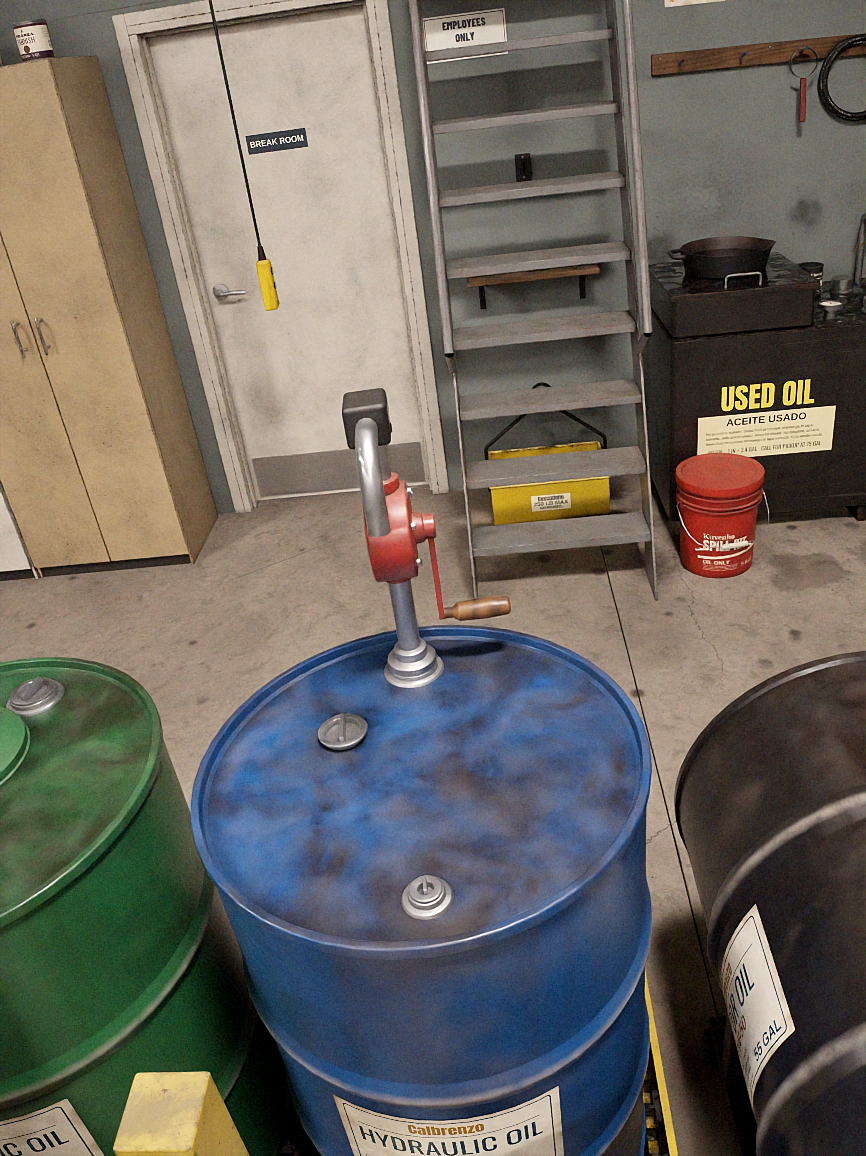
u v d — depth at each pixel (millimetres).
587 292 3687
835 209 3488
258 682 3070
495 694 1265
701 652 2923
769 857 1213
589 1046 1091
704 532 3203
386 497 1170
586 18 3179
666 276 3324
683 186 3464
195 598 3608
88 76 3157
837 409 3259
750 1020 1143
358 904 981
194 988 1298
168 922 1229
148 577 3806
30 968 1053
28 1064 1107
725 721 1455
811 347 3144
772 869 1204
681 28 3185
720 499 3108
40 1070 1117
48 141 2987
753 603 3123
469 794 1105
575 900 949
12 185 3062
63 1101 1159
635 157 2739
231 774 1186
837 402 3245
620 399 3109
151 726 1290
